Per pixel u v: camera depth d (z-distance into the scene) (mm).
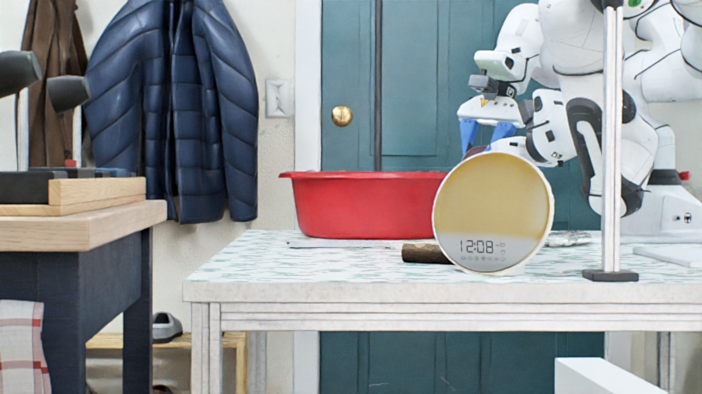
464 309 1464
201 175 3278
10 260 1350
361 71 3410
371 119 3410
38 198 1345
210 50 3174
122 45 3156
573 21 1706
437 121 3427
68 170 1500
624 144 1918
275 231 2703
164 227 3381
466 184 1591
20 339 1272
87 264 1484
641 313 1473
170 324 3158
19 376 1278
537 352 3458
